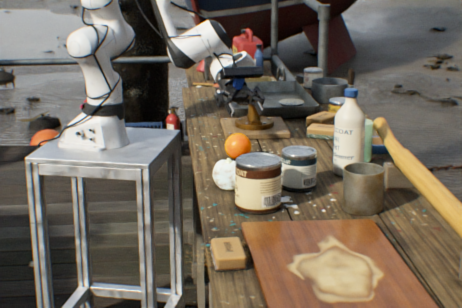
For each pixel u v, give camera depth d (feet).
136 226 12.889
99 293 9.901
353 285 5.070
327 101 9.677
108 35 8.231
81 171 8.177
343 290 5.014
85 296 9.813
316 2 12.148
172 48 8.003
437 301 4.973
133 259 11.718
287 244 5.678
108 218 13.213
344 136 7.039
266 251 5.566
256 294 5.063
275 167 6.263
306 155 6.715
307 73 10.394
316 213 6.355
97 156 8.275
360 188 6.237
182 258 9.638
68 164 8.172
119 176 8.118
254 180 6.241
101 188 14.574
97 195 14.225
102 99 8.397
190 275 11.219
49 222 13.054
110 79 8.353
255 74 7.834
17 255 11.853
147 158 8.210
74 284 10.962
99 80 8.321
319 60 11.865
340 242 5.709
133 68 17.144
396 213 6.353
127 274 11.256
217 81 8.146
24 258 11.755
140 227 8.238
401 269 5.295
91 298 10.027
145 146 8.604
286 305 4.831
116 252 11.949
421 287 5.052
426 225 6.121
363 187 6.230
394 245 5.771
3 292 10.743
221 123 8.748
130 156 8.274
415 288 5.039
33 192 8.363
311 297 4.927
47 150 8.472
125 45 8.462
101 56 8.172
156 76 17.405
